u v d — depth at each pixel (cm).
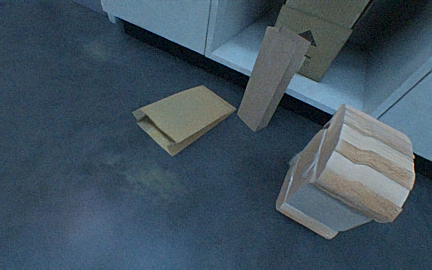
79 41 70.7
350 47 77.5
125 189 41.0
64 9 83.6
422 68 36.9
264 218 41.7
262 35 71.2
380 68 56.0
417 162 54.5
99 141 47.0
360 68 67.5
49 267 31.5
